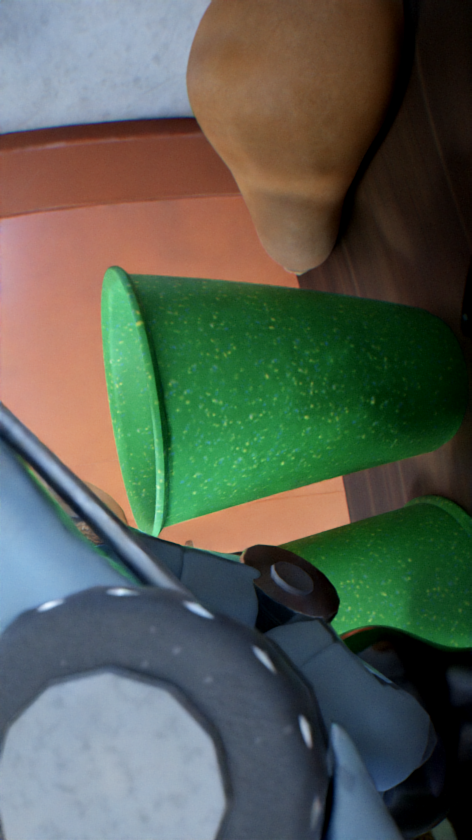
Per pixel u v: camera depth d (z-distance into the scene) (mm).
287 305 168
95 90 250
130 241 438
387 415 178
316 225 210
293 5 136
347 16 134
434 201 163
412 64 151
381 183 186
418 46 148
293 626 88
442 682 128
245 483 186
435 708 125
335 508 898
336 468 192
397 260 195
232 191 335
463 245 158
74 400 611
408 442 189
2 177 298
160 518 186
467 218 152
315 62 139
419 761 82
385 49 140
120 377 228
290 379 167
